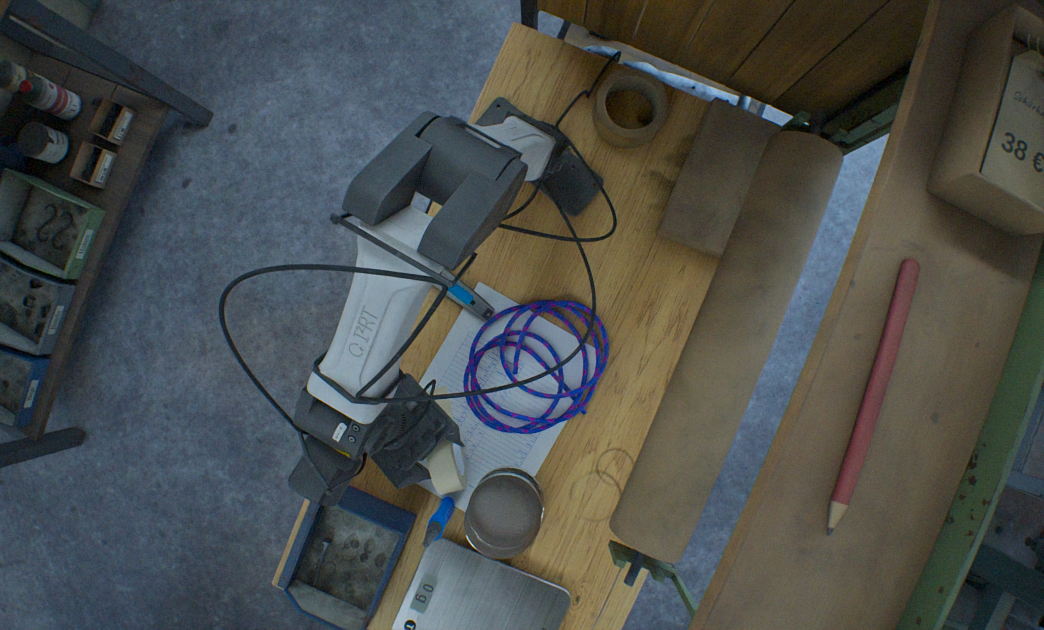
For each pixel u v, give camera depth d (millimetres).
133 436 1682
